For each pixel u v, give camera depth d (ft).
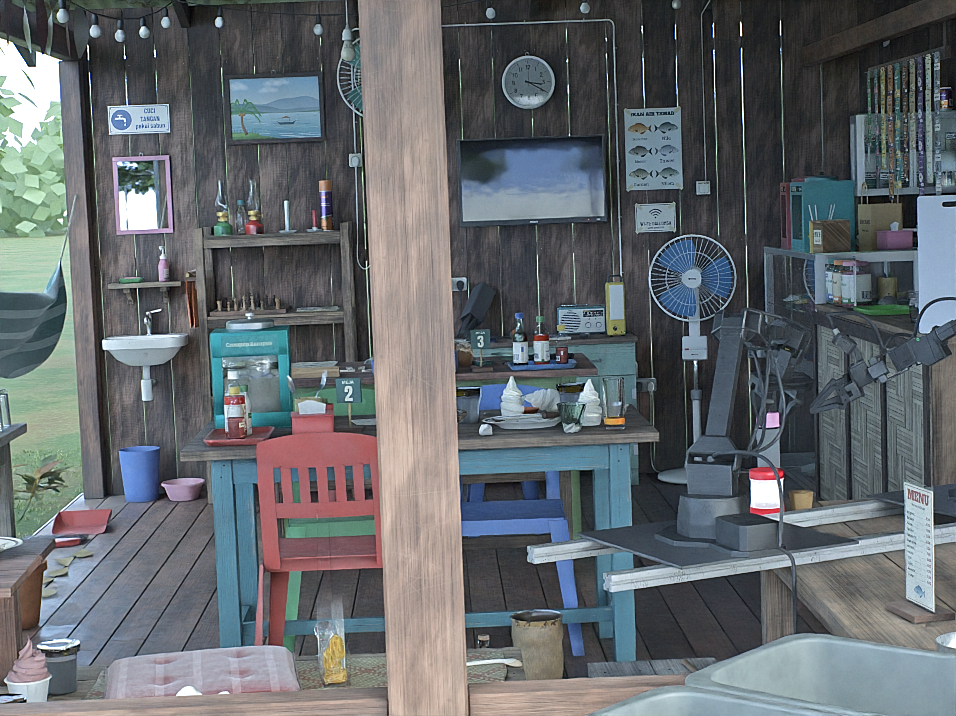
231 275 29.339
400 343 7.292
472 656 12.958
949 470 19.140
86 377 29.057
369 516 18.812
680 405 29.673
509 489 28.652
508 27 29.044
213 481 16.872
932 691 6.943
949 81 29.297
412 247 7.258
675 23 29.136
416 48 7.186
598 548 11.237
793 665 7.197
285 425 18.137
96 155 29.064
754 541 10.463
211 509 27.852
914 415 19.725
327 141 29.139
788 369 12.403
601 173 29.061
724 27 29.131
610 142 29.253
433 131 7.218
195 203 29.176
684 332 29.570
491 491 28.526
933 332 12.133
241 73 29.005
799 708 6.277
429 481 7.346
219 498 16.888
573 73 29.139
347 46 24.049
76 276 28.905
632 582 10.236
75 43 27.891
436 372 7.306
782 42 29.176
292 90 29.022
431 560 7.376
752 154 29.325
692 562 10.339
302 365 24.698
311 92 29.032
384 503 7.350
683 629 19.185
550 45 29.084
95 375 29.057
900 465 20.412
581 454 16.956
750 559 10.447
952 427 19.098
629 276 29.460
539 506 19.038
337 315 28.154
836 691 7.200
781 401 12.628
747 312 11.300
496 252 29.366
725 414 11.089
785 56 29.197
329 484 21.997
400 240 7.254
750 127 29.285
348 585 22.005
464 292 29.415
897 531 11.116
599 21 29.073
